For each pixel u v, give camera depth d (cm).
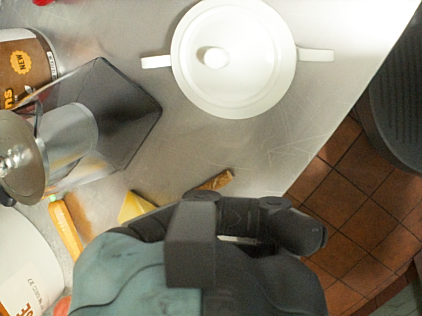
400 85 70.8
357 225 119.9
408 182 105.7
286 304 10.3
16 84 30.0
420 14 61.3
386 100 73.8
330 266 131.0
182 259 8.4
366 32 23.5
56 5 33.3
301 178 122.1
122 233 13.5
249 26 20.5
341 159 113.6
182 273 8.5
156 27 30.3
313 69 26.6
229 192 34.1
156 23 30.1
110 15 31.4
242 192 33.5
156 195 37.7
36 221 49.9
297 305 10.3
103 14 31.7
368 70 24.7
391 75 70.9
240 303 8.5
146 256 10.6
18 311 40.4
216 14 21.1
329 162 115.8
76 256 44.2
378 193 112.1
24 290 42.7
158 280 9.0
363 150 109.0
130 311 8.8
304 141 29.3
